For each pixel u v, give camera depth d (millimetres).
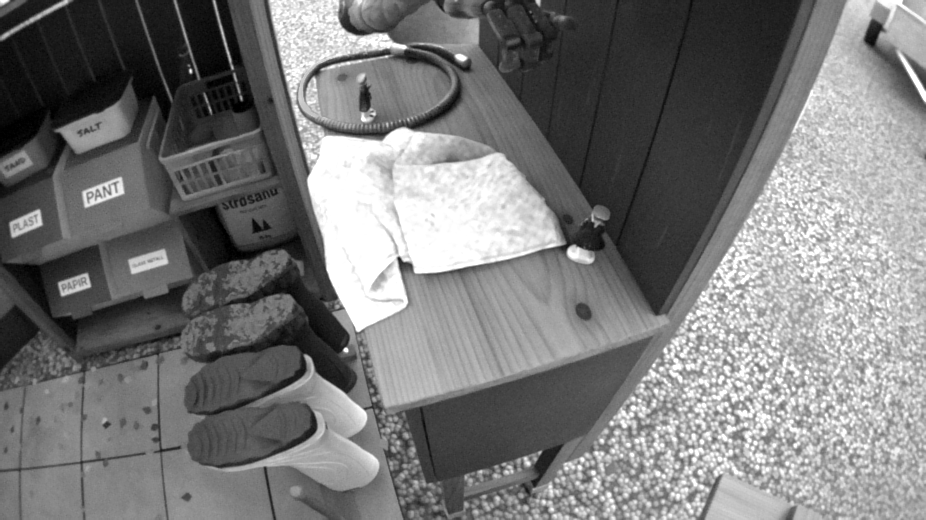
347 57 914
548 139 742
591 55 545
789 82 303
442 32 1093
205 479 1330
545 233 609
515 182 592
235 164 1202
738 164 370
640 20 431
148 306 1618
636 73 471
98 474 1288
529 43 481
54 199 1115
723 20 324
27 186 1090
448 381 518
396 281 575
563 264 609
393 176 638
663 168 477
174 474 1328
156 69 1263
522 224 603
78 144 1122
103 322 1568
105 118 1099
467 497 1160
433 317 564
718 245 471
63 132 1065
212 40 1271
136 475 1308
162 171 1338
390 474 1382
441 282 593
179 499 1280
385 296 563
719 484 471
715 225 438
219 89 1415
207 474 1341
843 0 243
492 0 482
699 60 371
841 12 253
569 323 560
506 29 479
